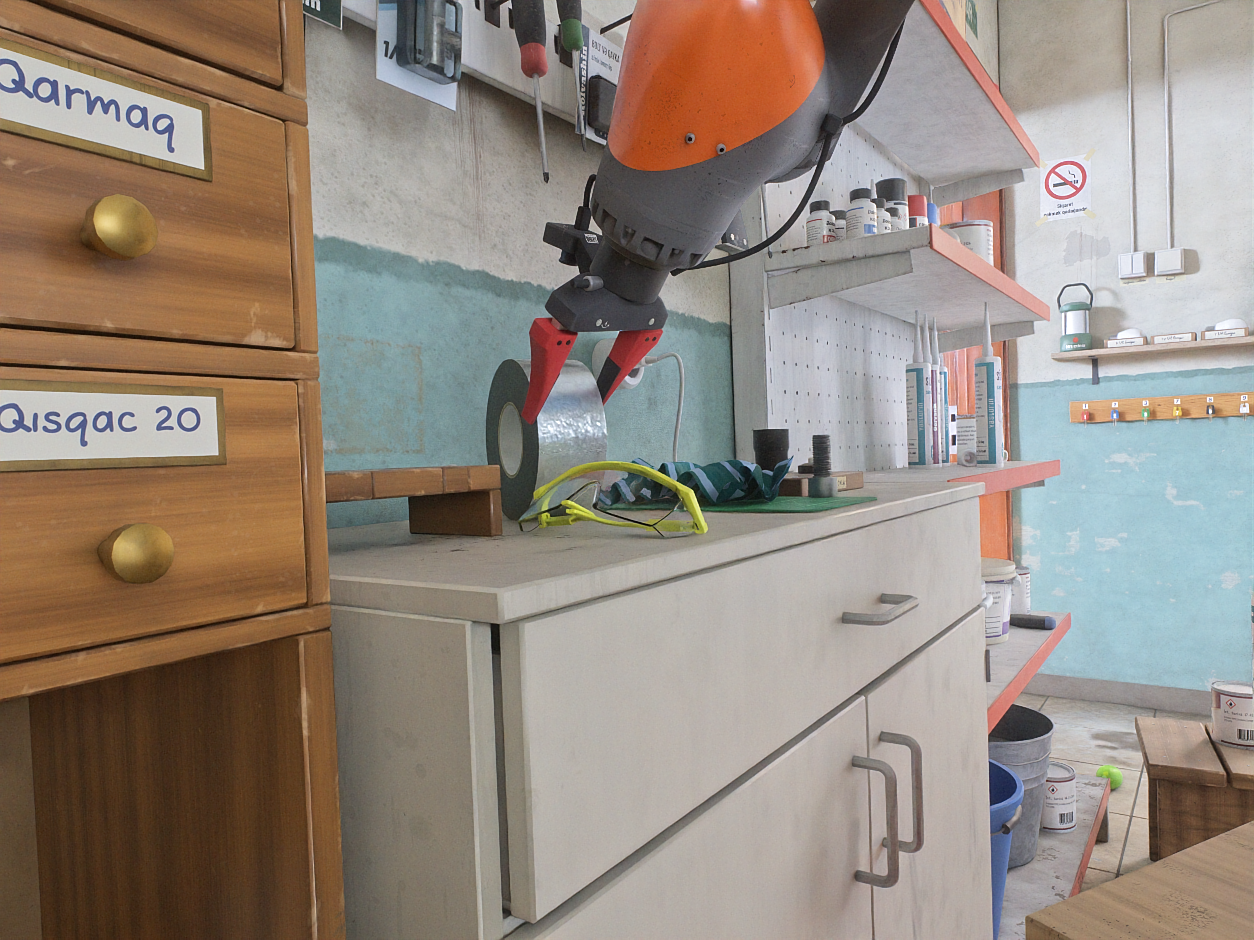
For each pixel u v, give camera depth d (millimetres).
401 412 830
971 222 1641
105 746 503
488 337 930
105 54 326
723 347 1368
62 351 313
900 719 853
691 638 521
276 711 404
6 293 297
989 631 1738
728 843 556
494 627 878
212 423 355
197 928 454
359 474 528
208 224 356
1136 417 2908
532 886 401
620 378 740
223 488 360
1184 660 2875
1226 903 464
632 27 562
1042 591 3112
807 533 659
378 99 812
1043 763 1596
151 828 477
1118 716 2860
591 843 437
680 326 1260
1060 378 3048
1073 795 1740
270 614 382
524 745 399
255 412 373
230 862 433
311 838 395
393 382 822
